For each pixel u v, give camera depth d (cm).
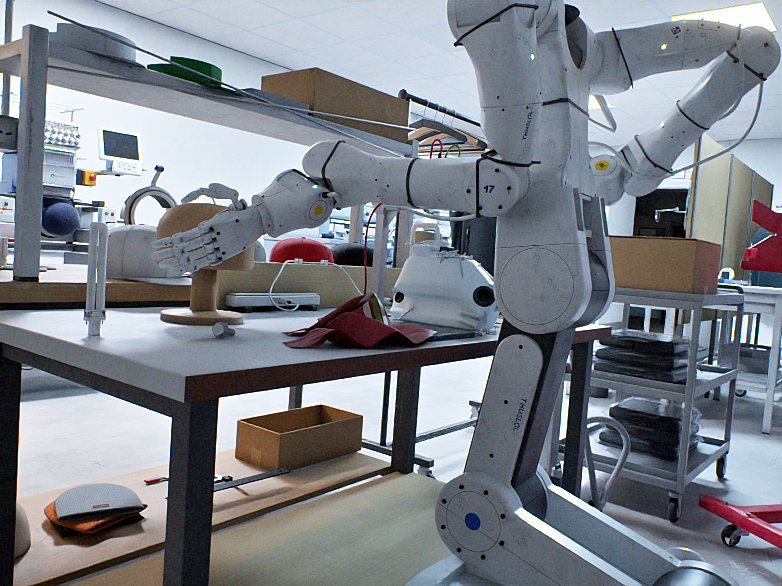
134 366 79.4
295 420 252.4
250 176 631.2
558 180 105.0
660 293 256.0
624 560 116.0
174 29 554.9
